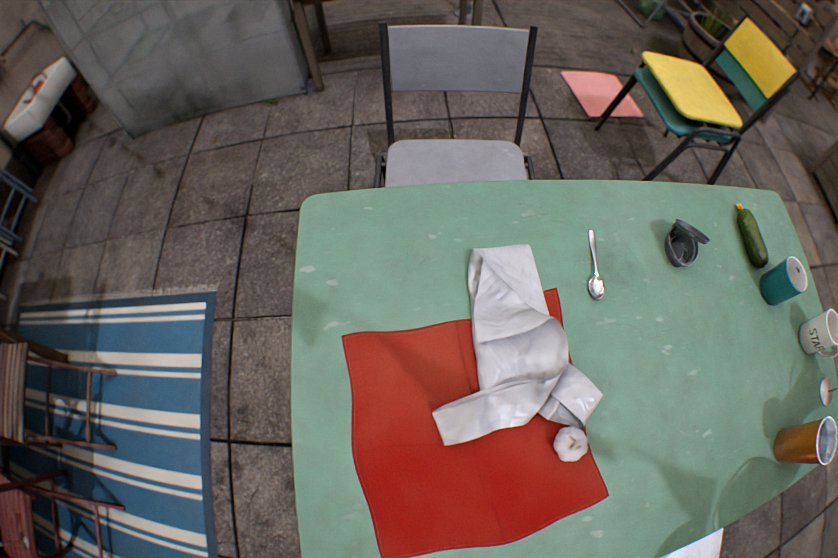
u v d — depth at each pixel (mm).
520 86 900
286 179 1561
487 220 624
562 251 601
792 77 745
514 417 486
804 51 1189
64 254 1443
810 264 1400
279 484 1082
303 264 594
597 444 480
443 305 566
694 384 507
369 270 589
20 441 644
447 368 529
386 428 496
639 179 1569
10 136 1336
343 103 1750
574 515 439
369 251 602
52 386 1146
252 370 1238
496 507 450
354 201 640
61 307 1313
